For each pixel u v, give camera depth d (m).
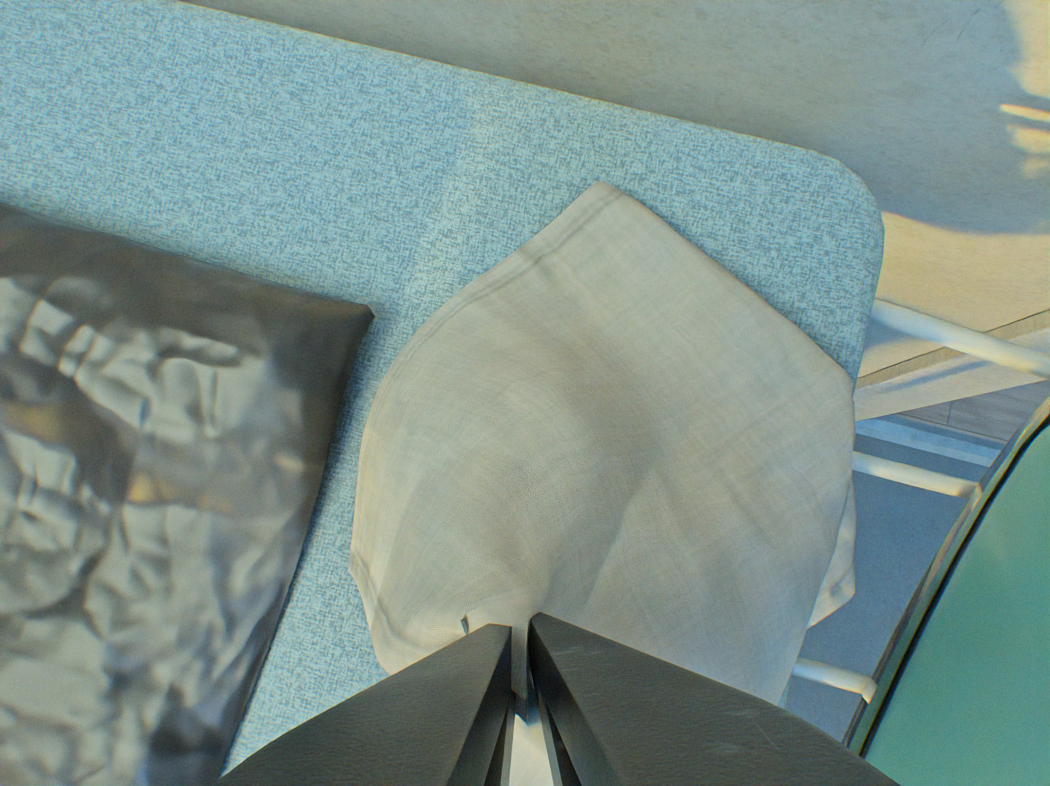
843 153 0.324
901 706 0.197
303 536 0.199
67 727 0.189
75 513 0.196
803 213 0.211
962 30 0.236
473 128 0.216
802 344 0.191
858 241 0.209
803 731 0.062
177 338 0.186
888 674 0.207
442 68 0.220
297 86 0.219
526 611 0.113
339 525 0.204
